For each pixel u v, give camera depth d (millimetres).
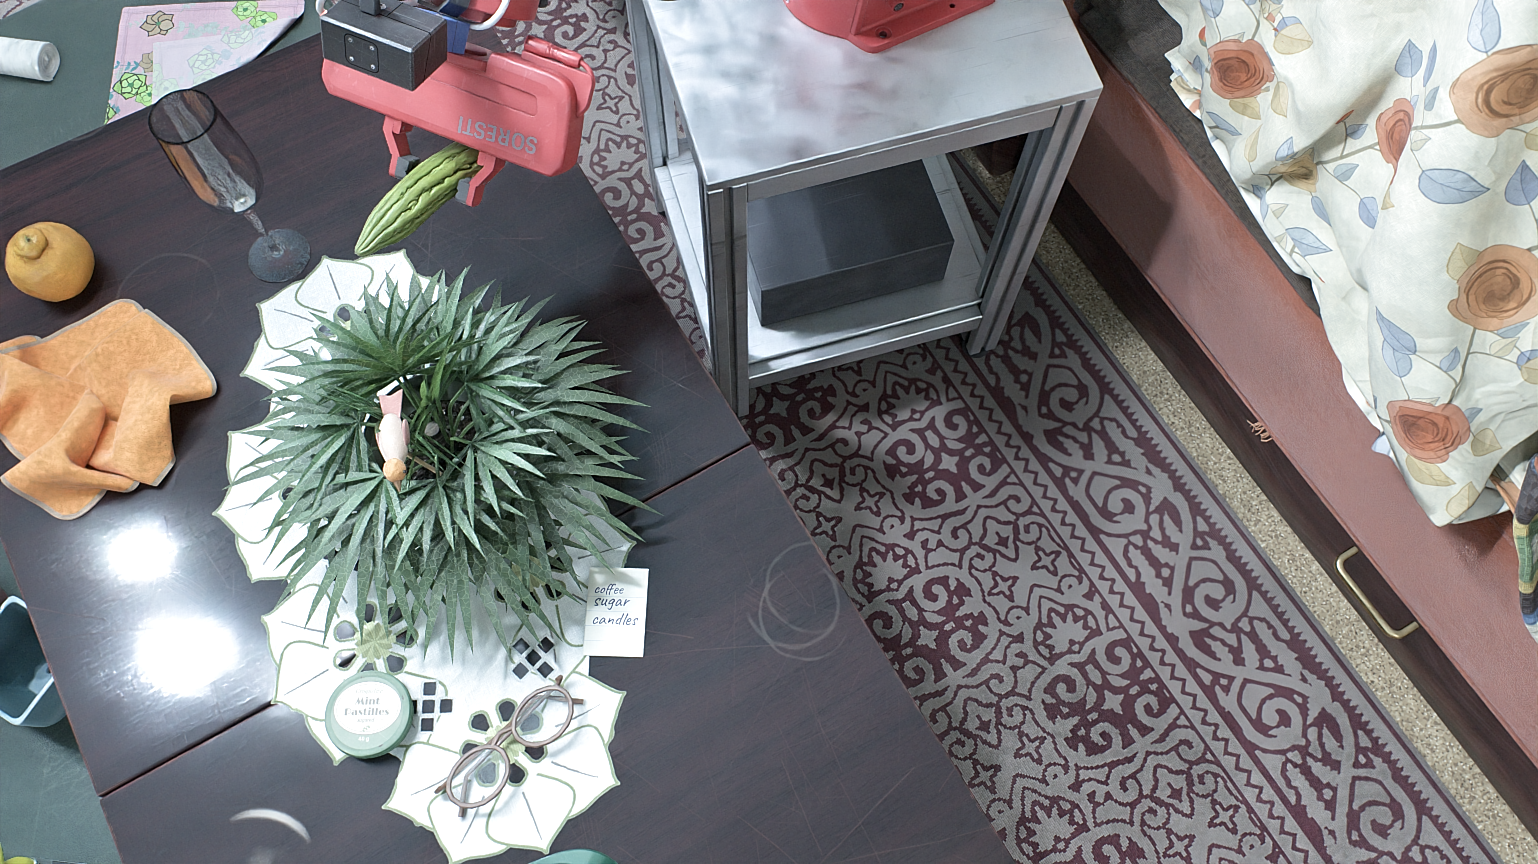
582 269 1183
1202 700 1623
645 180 1916
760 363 1648
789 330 1655
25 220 1198
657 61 1560
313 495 992
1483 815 1578
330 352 1027
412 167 986
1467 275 1103
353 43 806
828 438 1758
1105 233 1745
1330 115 1146
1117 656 1644
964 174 1924
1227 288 1484
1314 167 1237
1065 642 1651
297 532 1082
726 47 1253
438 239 1194
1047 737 1604
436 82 940
